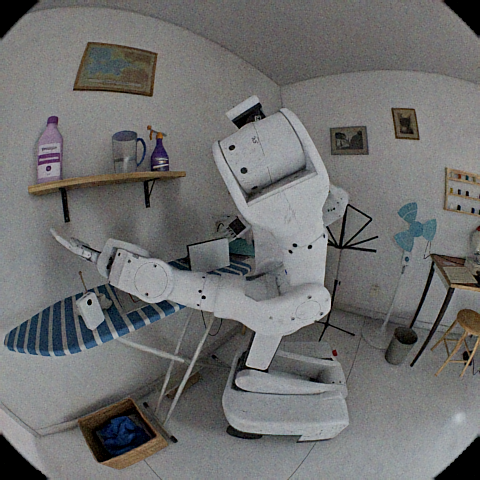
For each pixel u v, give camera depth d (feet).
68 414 1.265
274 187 0.859
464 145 1.954
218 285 1.060
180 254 3.244
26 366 0.973
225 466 1.351
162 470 1.078
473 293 2.260
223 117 3.489
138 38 1.614
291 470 1.179
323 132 4.679
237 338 4.654
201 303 1.045
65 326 1.110
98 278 2.140
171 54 2.197
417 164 3.165
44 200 1.433
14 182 1.029
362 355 3.429
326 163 4.899
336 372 2.167
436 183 2.905
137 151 2.339
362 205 4.498
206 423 2.234
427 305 3.448
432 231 2.571
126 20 1.242
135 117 2.165
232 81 3.454
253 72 3.930
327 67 3.514
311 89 4.433
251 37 2.619
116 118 1.949
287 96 5.010
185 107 2.770
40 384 1.067
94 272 2.090
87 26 0.822
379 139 3.691
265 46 2.951
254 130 0.768
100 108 1.715
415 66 1.935
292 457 1.442
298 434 1.523
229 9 1.686
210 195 3.594
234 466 1.355
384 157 3.749
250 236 2.940
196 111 2.964
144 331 2.773
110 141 1.986
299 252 0.904
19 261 1.191
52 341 0.879
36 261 1.402
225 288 1.044
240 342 4.498
